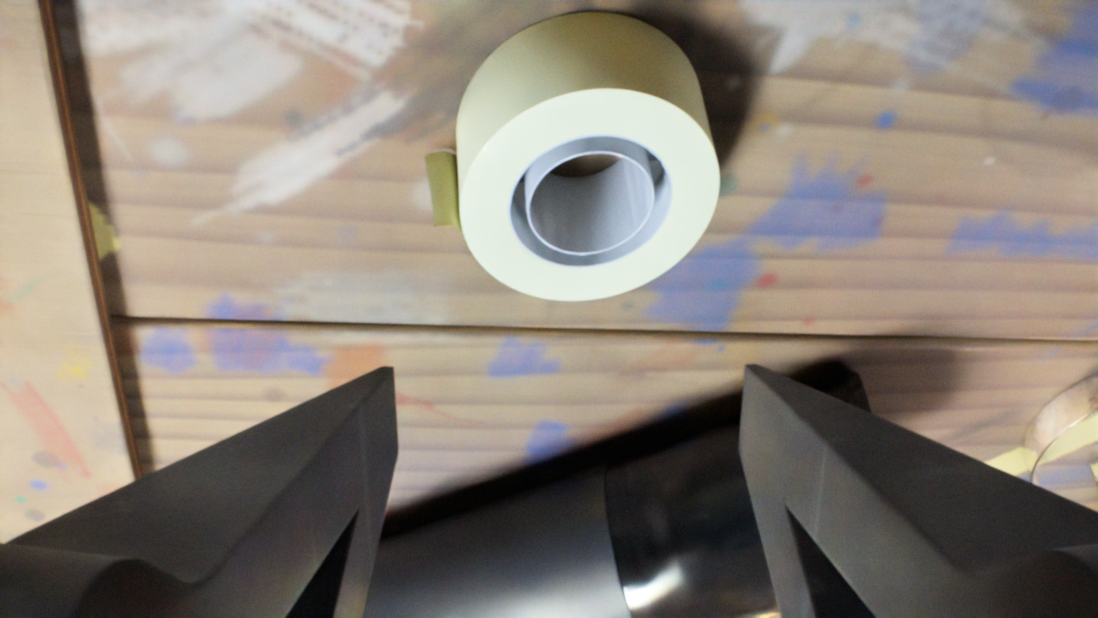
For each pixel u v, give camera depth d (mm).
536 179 201
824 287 270
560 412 299
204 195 220
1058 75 223
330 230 233
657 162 215
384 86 204
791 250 257
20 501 284
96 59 190
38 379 244
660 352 283
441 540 310
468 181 199
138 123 203
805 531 107
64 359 240
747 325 279
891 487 85
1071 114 233
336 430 100
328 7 189
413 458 308
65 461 271
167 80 196
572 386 290
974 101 226
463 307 258
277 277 242
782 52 210
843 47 211
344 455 102
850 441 97
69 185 200
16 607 52
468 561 300
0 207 201
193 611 67
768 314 276
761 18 203
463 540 306
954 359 304
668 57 199
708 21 202
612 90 186
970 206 253
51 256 214
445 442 303
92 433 263
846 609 101
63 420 258
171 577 64
